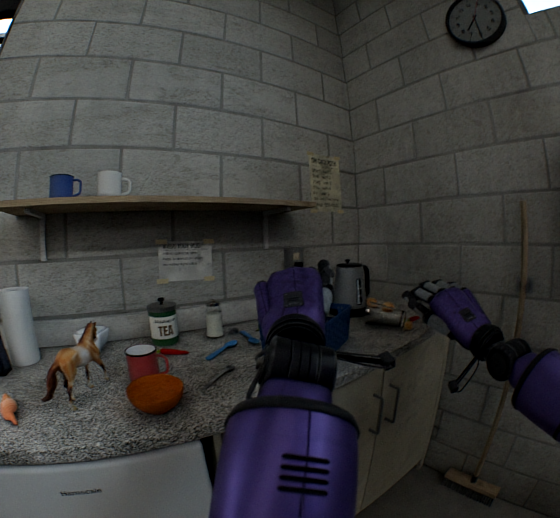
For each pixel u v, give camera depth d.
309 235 1.322
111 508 0.334
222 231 1.088
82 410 0.425
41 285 0.726
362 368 0.665
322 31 1.368
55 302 0.753
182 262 1.002
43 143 0.702
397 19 1.063
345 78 1.464
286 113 1.237
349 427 0.216
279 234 1.232
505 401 0.748
